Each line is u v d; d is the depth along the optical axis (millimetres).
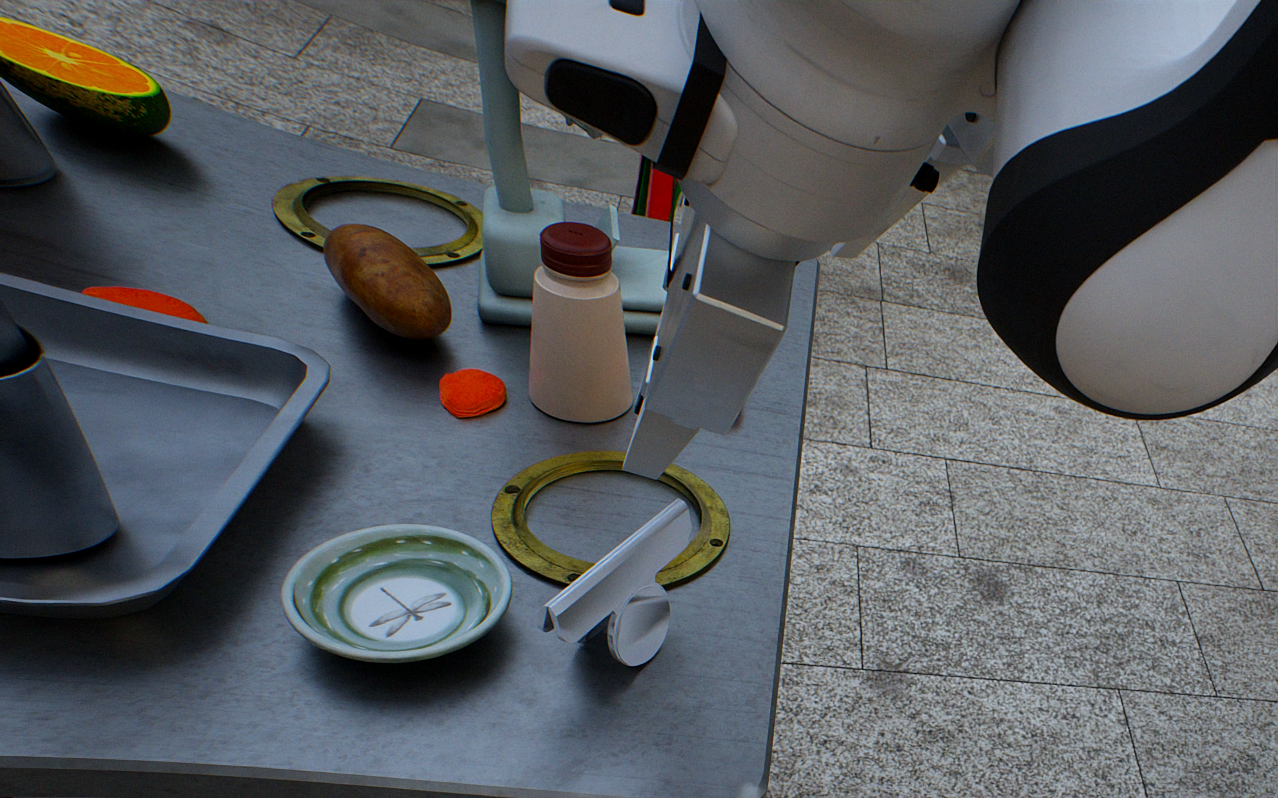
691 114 325
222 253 696
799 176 343
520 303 717
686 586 596
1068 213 270
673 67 325
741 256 386
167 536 528
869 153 338
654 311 752
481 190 840
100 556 511
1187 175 255
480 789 478
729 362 403
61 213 678
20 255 642
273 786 462
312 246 728
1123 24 282
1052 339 294
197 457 568
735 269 383
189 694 472
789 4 299
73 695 461
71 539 500
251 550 535
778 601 606
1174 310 280
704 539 620
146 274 661
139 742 452
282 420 562
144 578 473
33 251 648
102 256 661
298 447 593
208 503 548
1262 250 270
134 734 454
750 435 707
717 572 610
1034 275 283
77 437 487
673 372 408
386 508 578
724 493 659
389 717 489
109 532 514
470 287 744
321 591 513
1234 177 256
